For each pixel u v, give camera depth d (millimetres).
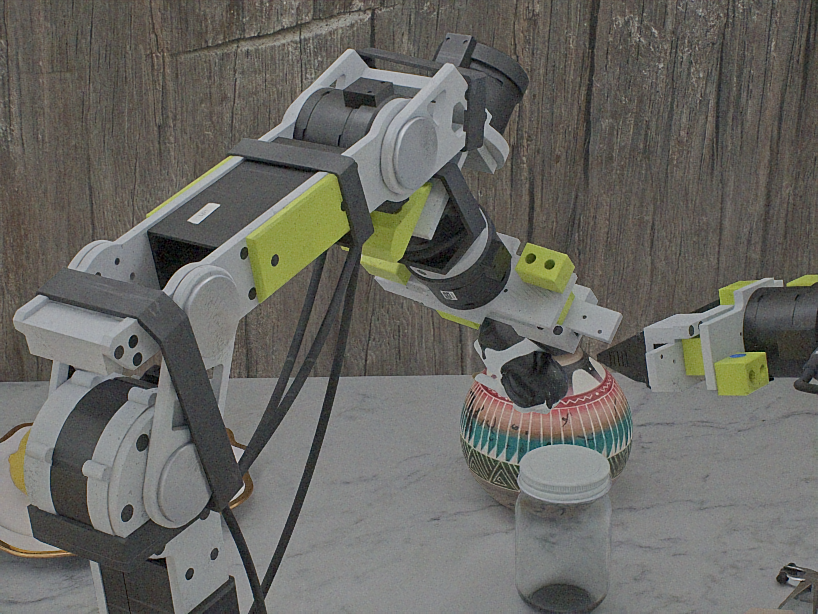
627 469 1666
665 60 1750
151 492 831
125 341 802
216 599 895
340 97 971
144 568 885
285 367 999
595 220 1814
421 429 1755
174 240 901
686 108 1769
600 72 1755
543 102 1766
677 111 1771
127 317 808
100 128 1773
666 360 1027
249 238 861
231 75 1753
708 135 1780
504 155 1057
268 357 1871
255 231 866
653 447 1709
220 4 1726
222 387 859
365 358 1872
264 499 1619
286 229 881
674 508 1592
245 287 870
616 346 1088
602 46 1745
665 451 1701
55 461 840
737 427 1749
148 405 834
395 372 1878
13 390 1858
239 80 1755
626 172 1795
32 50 1742
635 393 1829
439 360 1873
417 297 1180
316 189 898
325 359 1872
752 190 1803
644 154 1788
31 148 1781
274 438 1740
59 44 1740
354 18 1732
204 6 1727
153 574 883
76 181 1794
